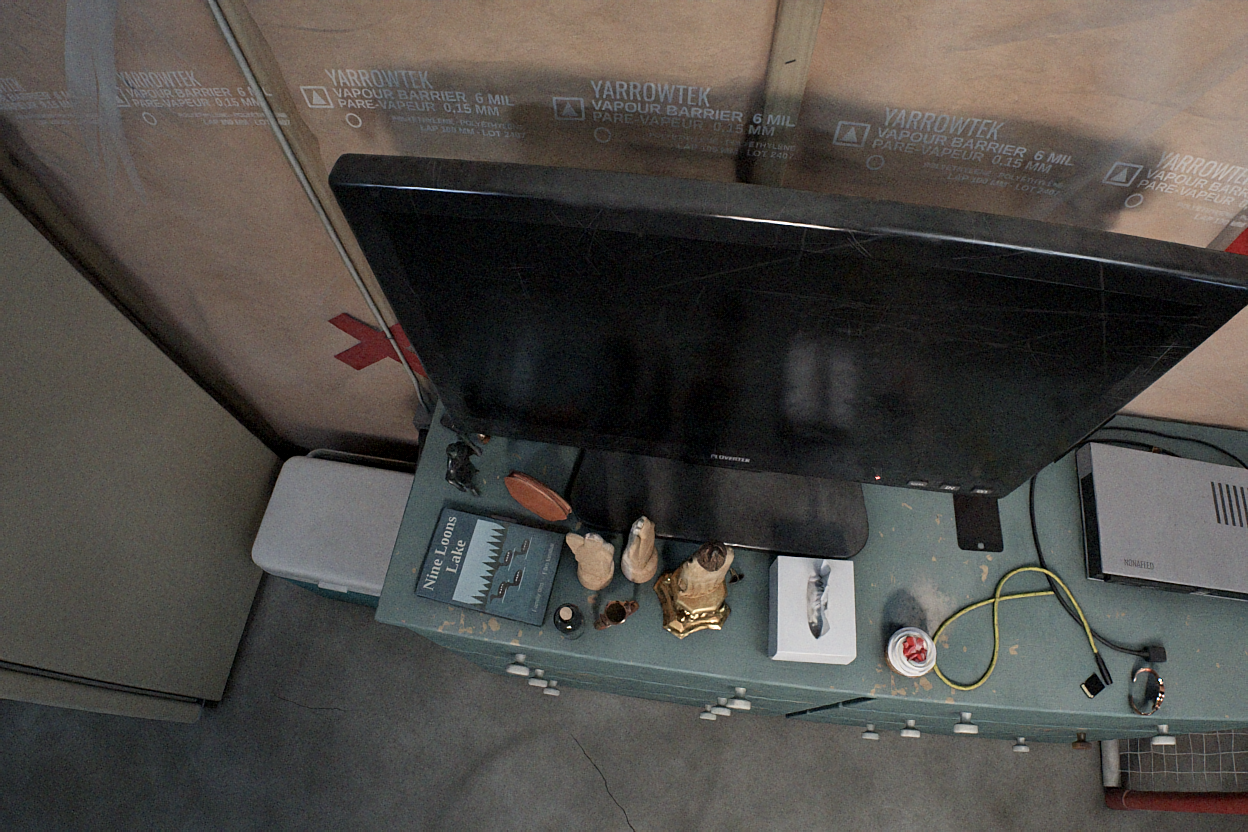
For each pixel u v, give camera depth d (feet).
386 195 1.807
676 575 2.838
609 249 1.870
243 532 5.372
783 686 2.903
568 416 2.858
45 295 3.265
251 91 2.508
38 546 3.357
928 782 4.858
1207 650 2.837
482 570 3.138
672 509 3.228
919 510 3.255
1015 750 4.342
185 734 5.145
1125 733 3.571
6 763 4.967
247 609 5.506
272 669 5.413
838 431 2.603
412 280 2.147
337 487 4.947
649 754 5.057
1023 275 1.683
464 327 2.353
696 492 3.266
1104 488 3.102
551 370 2.529
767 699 3.651
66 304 3.414
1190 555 2.914
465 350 2.496
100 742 5.091
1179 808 3.858
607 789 4.942
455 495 3.369
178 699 4.709
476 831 4.810
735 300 1.983
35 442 3.298
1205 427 3.402
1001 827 4.657
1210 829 4.479
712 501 3.241
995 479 2.768
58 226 3.547
